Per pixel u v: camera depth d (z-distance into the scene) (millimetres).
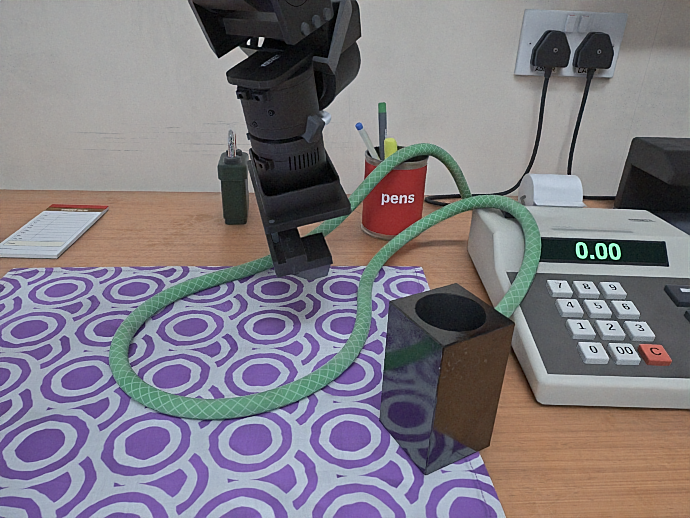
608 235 525
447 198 813
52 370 420
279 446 359
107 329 472
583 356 409
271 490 327
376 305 525
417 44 747
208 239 650
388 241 664
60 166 789
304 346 461
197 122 774
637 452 367
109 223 681
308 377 402
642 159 704
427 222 613
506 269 508
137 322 465
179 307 509
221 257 608
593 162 843
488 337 312
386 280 572
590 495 334
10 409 380
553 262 514
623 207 756
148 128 773
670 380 397
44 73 731
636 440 377
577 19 738
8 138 766
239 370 429
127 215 707
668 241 524
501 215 567
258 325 487
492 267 524
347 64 426
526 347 425
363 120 789
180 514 310
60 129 765
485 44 753
